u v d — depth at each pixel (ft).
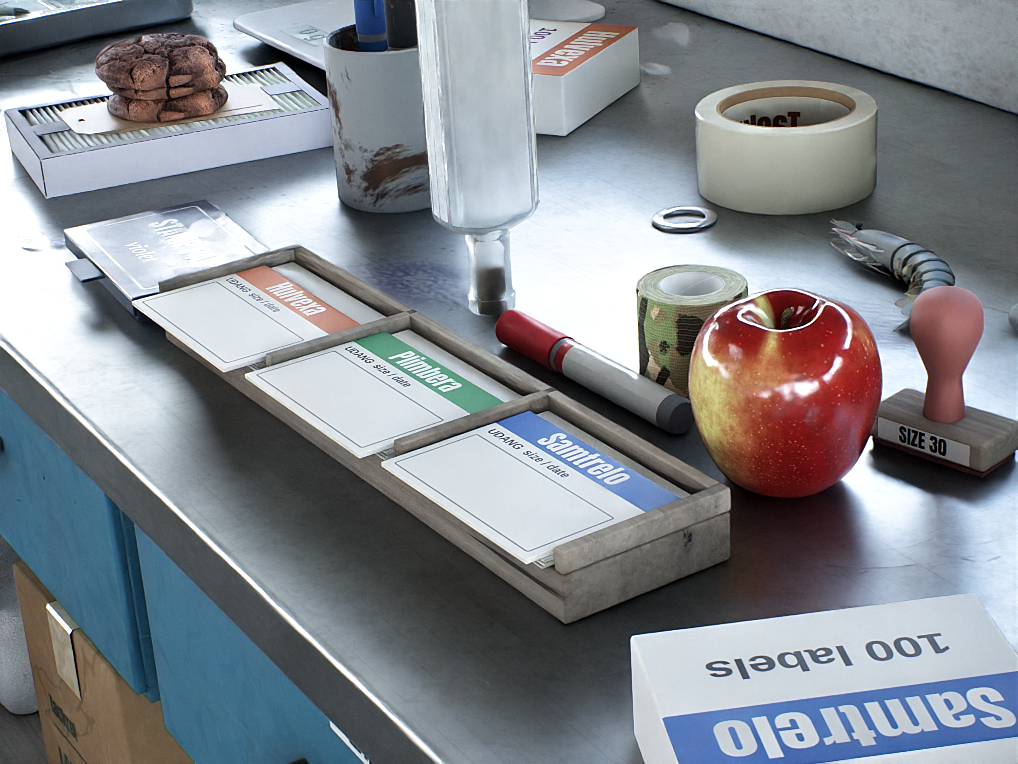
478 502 2.658
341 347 3.139
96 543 3.605
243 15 5.159
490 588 2.647
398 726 2.392
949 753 2.058
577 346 3.185
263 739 3.091
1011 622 2.500
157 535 3.007
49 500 3.806
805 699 2.143
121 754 4.900
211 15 5.417
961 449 2.835
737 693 2.160
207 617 3.169
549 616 2.576
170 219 3.832
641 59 4.805
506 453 2.781
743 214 3.832
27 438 3.824
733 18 5.010
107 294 3.656
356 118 3.887
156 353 3.403
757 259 3.624
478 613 2.593
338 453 2.985
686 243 3.714
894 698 2.135
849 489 2.832
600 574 2.555
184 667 3.346
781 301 2.807
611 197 3.959
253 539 2.803
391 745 2.424
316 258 3.462
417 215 3.932
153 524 3.010
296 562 2.739
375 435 2.855
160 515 2.968
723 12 5.039
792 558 2.671
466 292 3.564
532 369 3.256
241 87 4.498
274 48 5.083
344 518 2.843
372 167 3.916
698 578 2.639
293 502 2.894
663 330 3.061
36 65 5.071
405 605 2.621
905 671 2.179
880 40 4.565
